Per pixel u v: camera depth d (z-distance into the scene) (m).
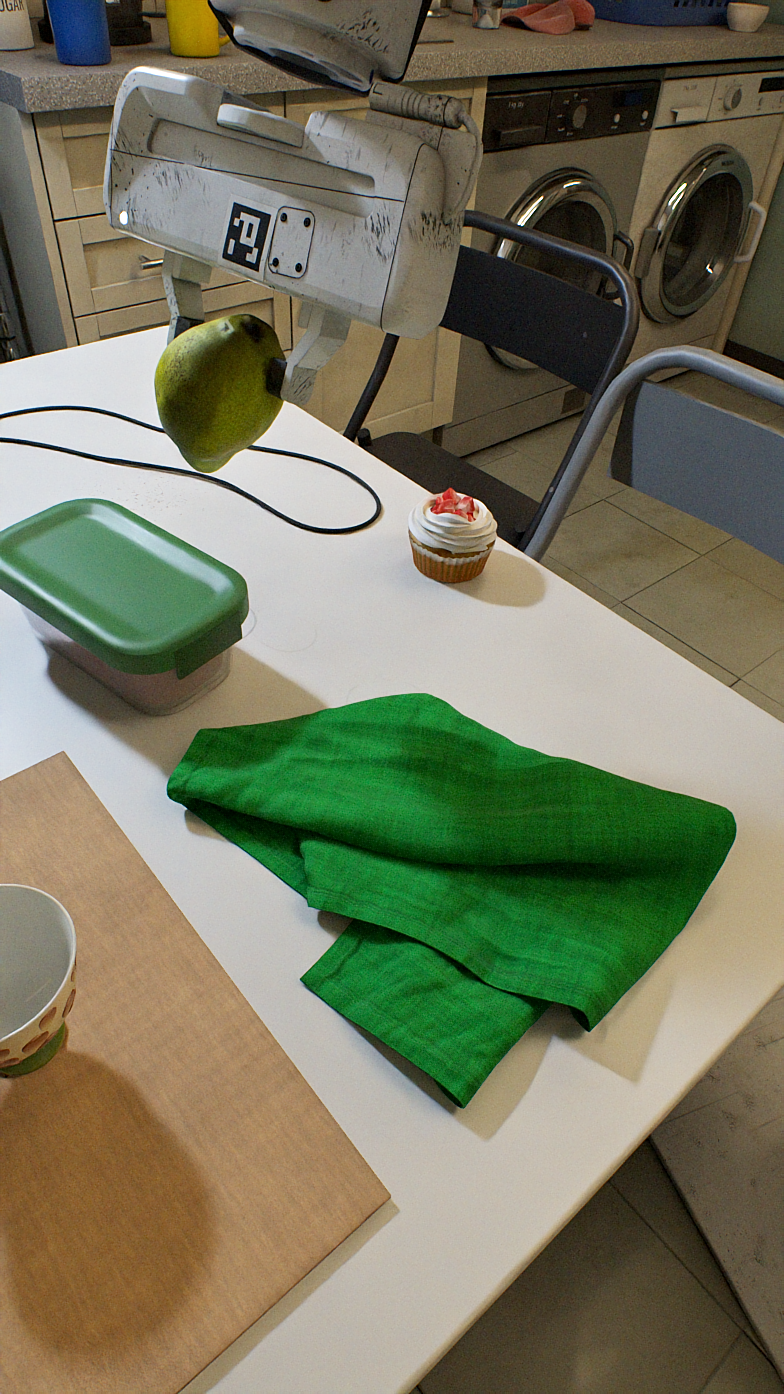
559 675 0.558
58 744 0.494
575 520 2.058
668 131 2.030
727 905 0.436
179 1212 0.320
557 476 1.111
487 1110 0.356
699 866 0.427
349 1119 0.351
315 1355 0.293
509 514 1.214
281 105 1.366
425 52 1.438
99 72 1.141
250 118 0.354
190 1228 0.316
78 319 1.352
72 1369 0.284
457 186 0.337
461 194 0.337
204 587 0.505
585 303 1.085
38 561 0.516
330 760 0.478
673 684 0.557
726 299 2.628
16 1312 0.294
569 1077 0.368
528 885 0.429
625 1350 0.879
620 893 0.430
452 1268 0.314
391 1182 0.335
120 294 1.373
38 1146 0.334
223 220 0.389
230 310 1.526
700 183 2.146
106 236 1.307
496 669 0.560
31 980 0.359
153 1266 0.307
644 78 1.880
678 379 2.707
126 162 0.413
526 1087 0.364
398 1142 0.345
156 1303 0.298
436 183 0.335
